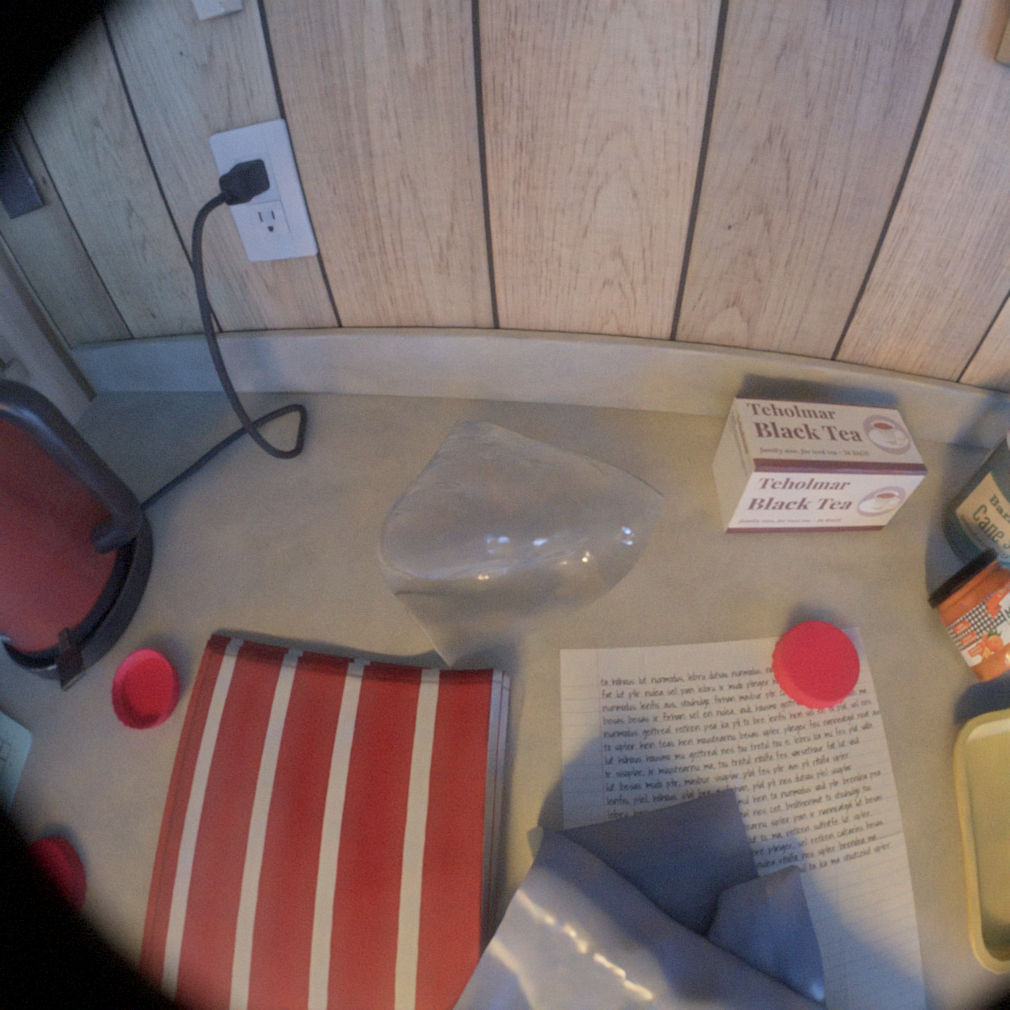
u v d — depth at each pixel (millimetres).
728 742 271
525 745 268
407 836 220
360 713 265
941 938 178
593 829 235
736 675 298
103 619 267
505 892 212
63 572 231
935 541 365
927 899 196
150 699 250
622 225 323
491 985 164
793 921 187
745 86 238
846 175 273
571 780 255
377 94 248
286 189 293
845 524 360
